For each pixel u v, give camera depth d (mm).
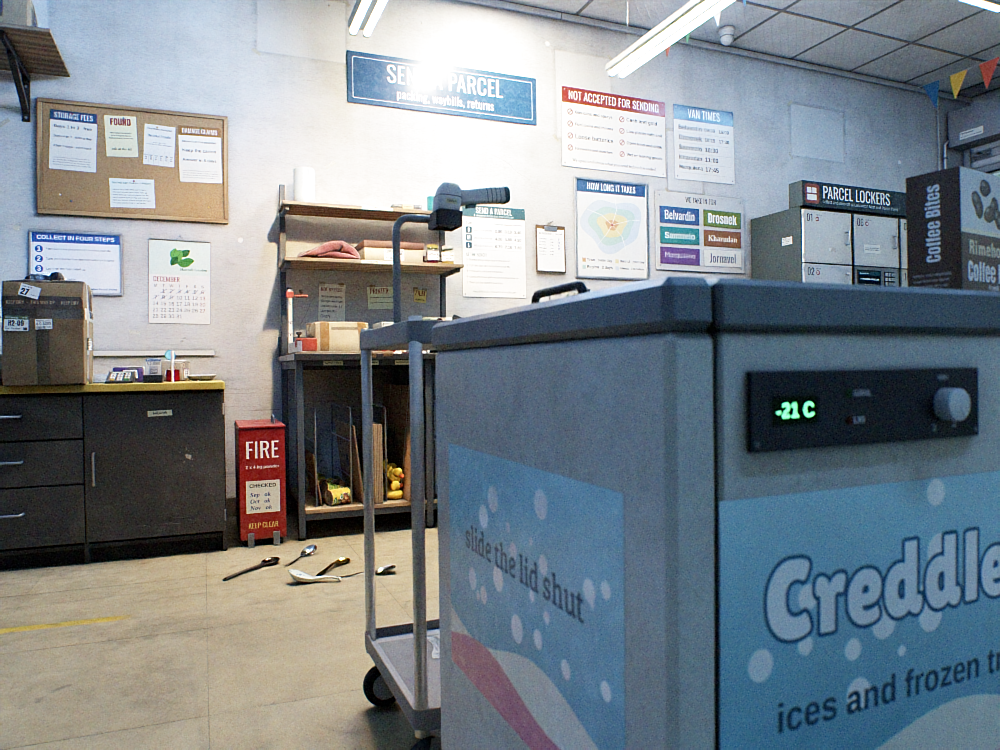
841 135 5528
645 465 617
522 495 857
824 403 641
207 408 3064
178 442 3021
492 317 927
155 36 3698
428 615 2265
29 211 3487
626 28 4756
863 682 669
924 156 5887
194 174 3762
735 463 611
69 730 1541
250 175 3882
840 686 658
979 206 1017
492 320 927
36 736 1514
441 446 1147
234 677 1815
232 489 3850
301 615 2276
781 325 626
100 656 1950
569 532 747
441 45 4292
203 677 1815
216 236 3817
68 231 3543
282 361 3743
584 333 713
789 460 634
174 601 2422
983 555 735
